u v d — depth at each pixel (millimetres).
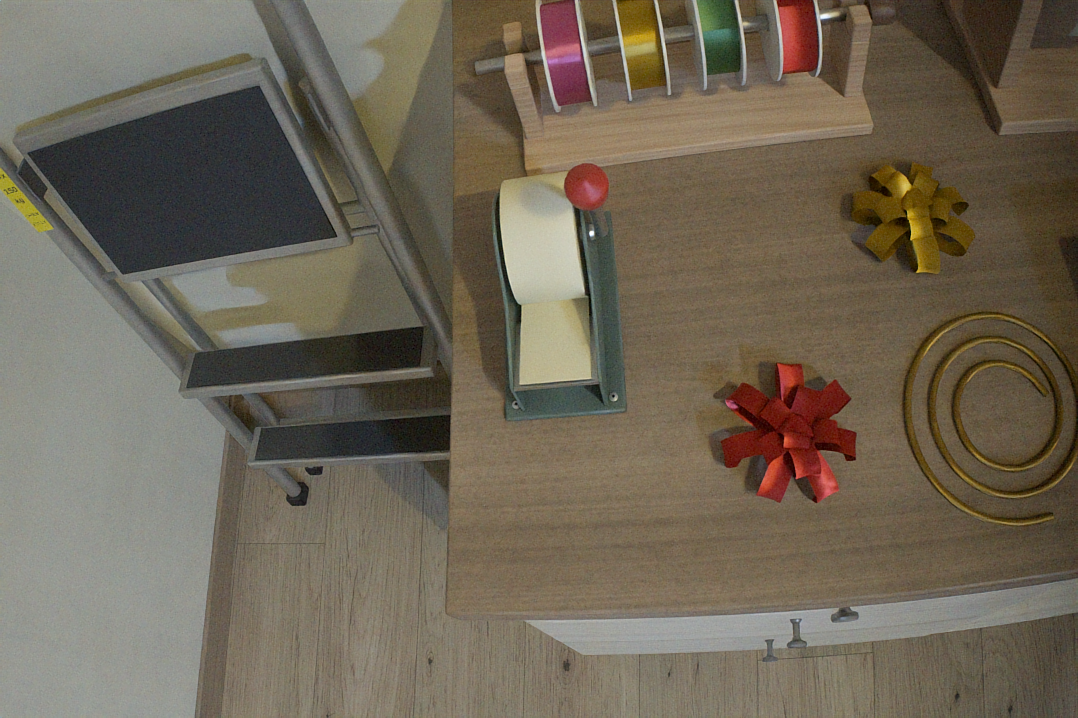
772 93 532
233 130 806
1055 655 944
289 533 1577
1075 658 924
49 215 972
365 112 895
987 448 402
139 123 816
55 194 925
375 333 1116
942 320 440
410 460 1277
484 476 530
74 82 871
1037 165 439
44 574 1126
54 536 1155
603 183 398
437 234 1119
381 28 775
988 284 433
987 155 459
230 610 1564
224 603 1552
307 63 727
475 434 543
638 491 486
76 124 831
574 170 404
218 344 1520
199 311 1396
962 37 485
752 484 459
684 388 497
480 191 614
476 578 507
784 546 438
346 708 1401
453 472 540
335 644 1455
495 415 543
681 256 530
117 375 1333
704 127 545
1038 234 426
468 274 591
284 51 814
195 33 796
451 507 531
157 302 1374
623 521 483
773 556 438
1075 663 921
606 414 512
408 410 1354
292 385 1137
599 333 490
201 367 1207
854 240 483
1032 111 438
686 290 520
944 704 1006
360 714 1387
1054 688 926
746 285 504
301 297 1322
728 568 447
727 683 1169
